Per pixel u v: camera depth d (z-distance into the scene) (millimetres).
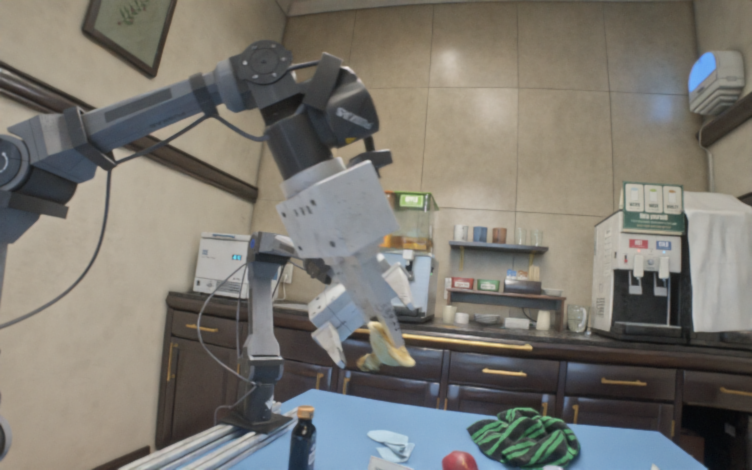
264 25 2681
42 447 1343
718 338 1392
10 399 1237
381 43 2725
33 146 332
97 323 1576
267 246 905
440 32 2630
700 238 1446
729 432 1421
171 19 1816
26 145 334
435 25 2648
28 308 1287
